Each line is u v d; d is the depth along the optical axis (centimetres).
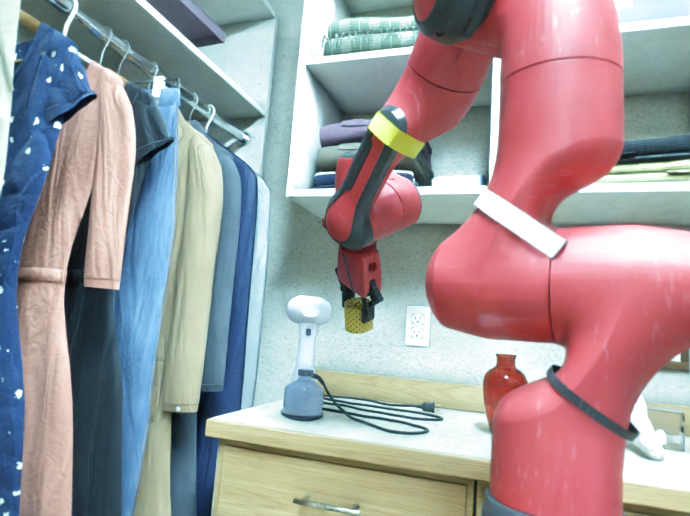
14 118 81.5
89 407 93.1
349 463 89.1
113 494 89.3
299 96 128.4
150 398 97.3
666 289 37.3
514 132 44.2
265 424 96.3
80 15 100.2
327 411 116.2
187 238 108.5
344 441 88.0
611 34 42.2
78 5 100.0
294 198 126.9
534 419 40.3
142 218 102.5
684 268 37.1
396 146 69.7
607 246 40.1
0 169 67.5
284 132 165.0
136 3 108.6
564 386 39.5
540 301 41.7
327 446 88.8
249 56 169.8
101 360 93.9
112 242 85.9
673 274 37.3
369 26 124.9
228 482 95.5
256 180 127.3
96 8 111.5
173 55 129.5
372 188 74.3
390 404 129.5
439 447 87.3
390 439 91.0
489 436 100.0
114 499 89.1
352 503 87.5
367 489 87.0
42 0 110.0
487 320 44.9
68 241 89.2
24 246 91.6
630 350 38.3
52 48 81.4
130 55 113.9
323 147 129.7
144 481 103.8
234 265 116.0
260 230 133.0
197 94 151.4
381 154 71.0
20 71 82.6
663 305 37.4
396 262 146.6
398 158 71.9
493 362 134.0
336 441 88.4
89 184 89.6
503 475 41.9
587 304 39.6
